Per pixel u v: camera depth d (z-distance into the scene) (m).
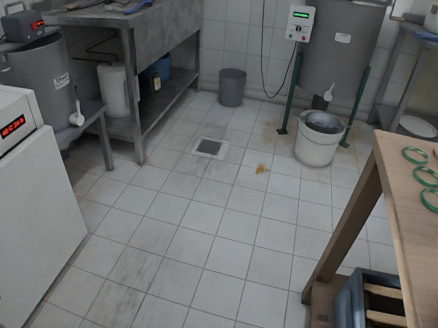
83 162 1.882
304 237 1.512
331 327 0.956
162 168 1.879
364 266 1.380
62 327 1.076
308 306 1.217
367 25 1.594
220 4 2.282
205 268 1.347
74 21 1.380
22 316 0.997
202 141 2.123
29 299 1.027
